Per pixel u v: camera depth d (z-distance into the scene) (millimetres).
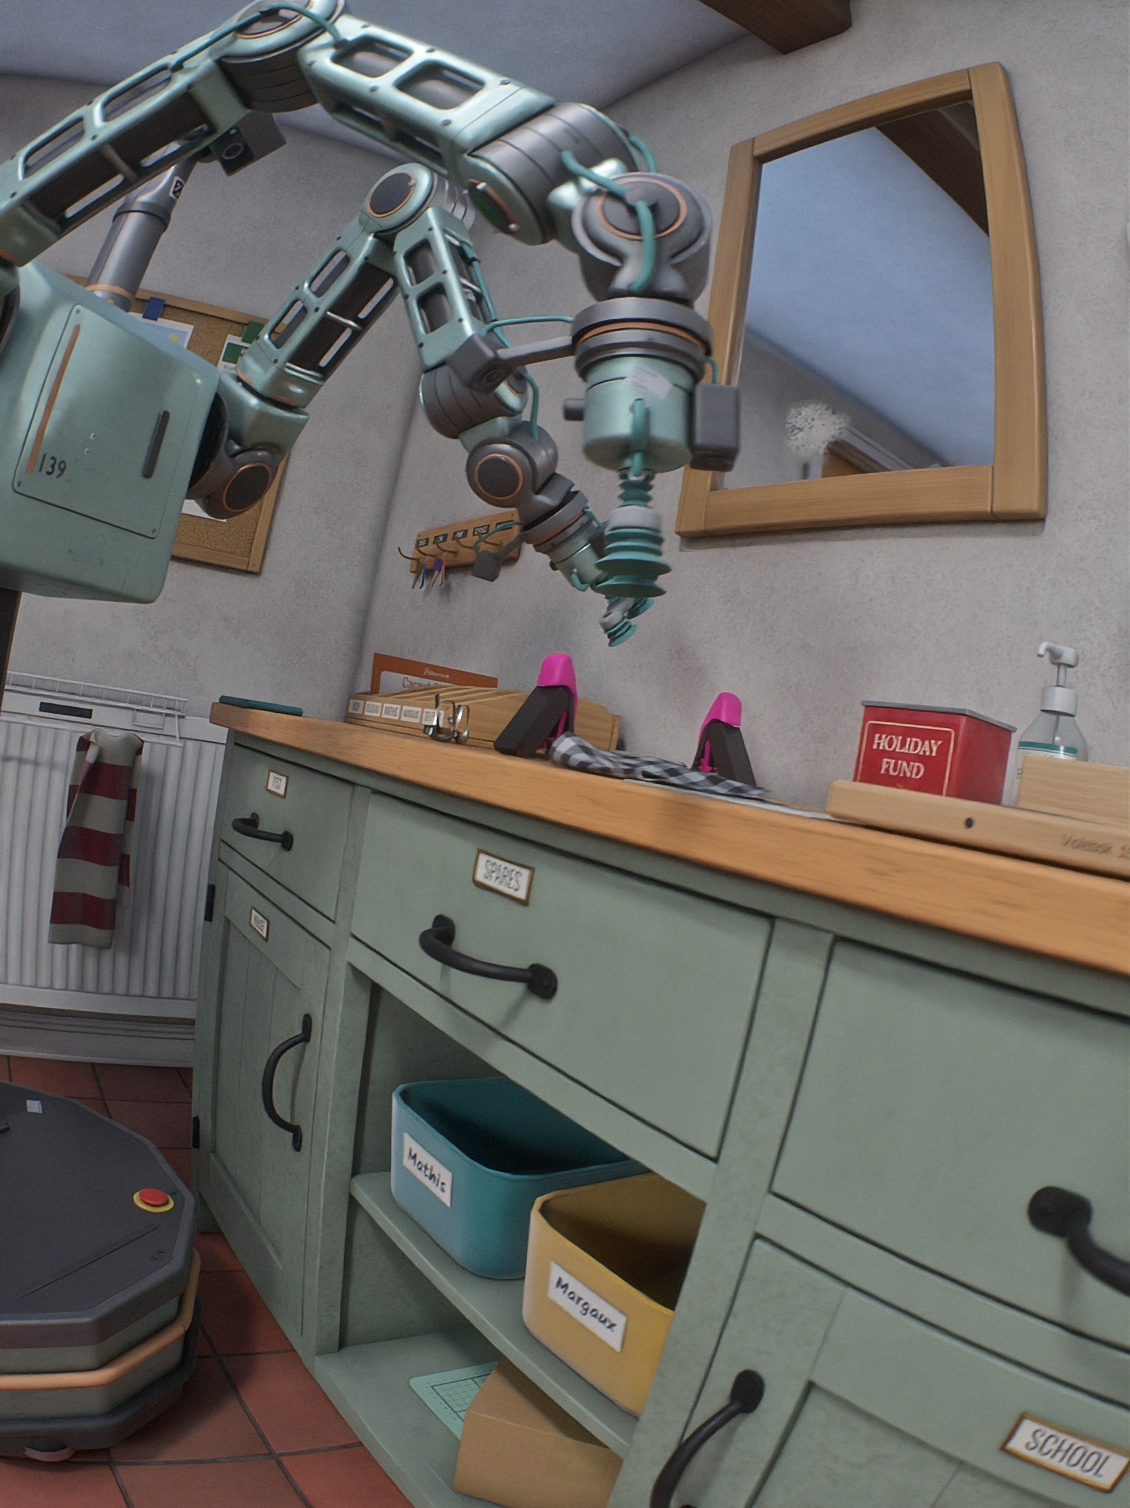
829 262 986
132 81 399
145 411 712
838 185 974
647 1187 707
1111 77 608
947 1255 315
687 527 1136
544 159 387
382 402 1909
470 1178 680
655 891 491
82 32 1051
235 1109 1053
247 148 700
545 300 1556
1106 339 691
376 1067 835
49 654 1567
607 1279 535
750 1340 386
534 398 758
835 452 968
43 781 1478
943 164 831
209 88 416
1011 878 304
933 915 329
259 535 1777
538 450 777
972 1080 326
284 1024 925
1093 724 710
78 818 1445
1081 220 695
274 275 1696
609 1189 682
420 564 1687
